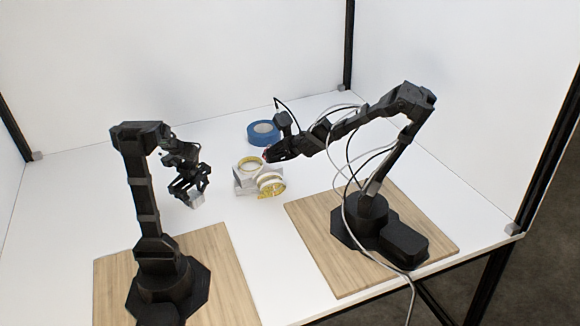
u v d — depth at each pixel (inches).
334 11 66.68
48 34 53.01
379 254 41.66
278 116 43.81
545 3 35.67
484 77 44.37
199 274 40.18
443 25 48.27
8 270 43.13
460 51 46.75
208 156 59.32
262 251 43.67
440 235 43.43
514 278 77.37
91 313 38.28
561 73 35.94
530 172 41.83
